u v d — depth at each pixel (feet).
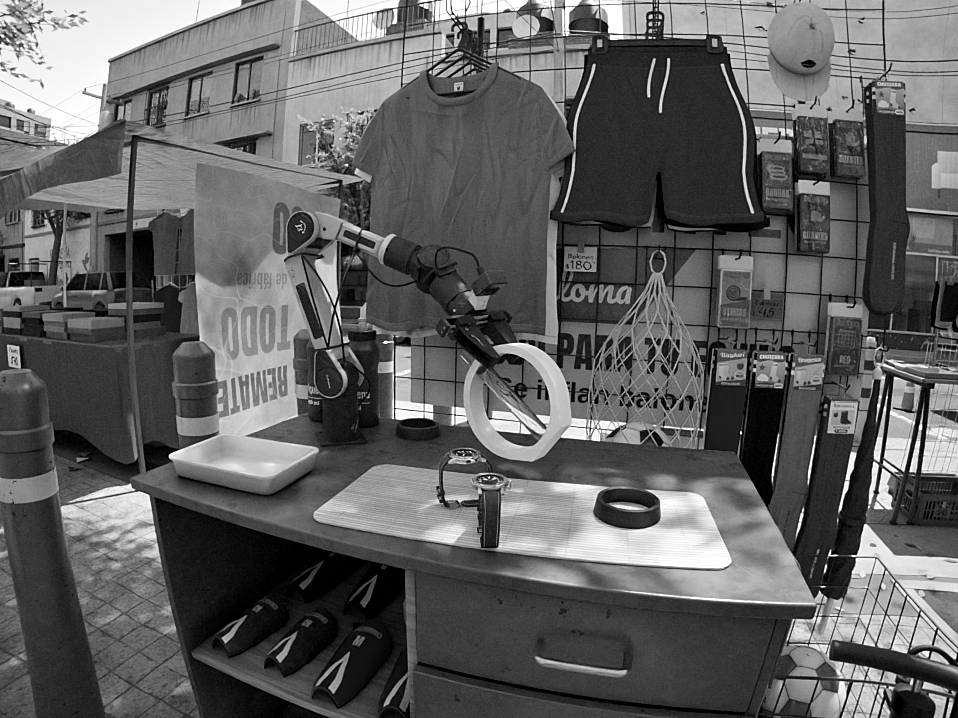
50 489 2.634
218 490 2.256
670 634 1.590
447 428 3.532
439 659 1.881
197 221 8.711
